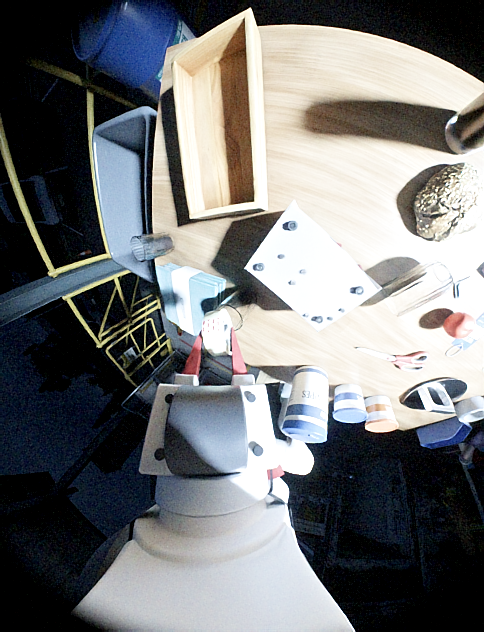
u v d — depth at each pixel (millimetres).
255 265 215
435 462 1844
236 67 90
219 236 292
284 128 142
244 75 97
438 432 291
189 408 56
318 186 178
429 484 1477
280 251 189
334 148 137
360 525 1612
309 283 198
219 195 231
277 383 734
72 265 745
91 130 391
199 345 135
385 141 105
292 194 200
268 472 349
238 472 51
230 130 157
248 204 192
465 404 217
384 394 351
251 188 208
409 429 397
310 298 210
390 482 1980
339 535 1865
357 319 273
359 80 69
